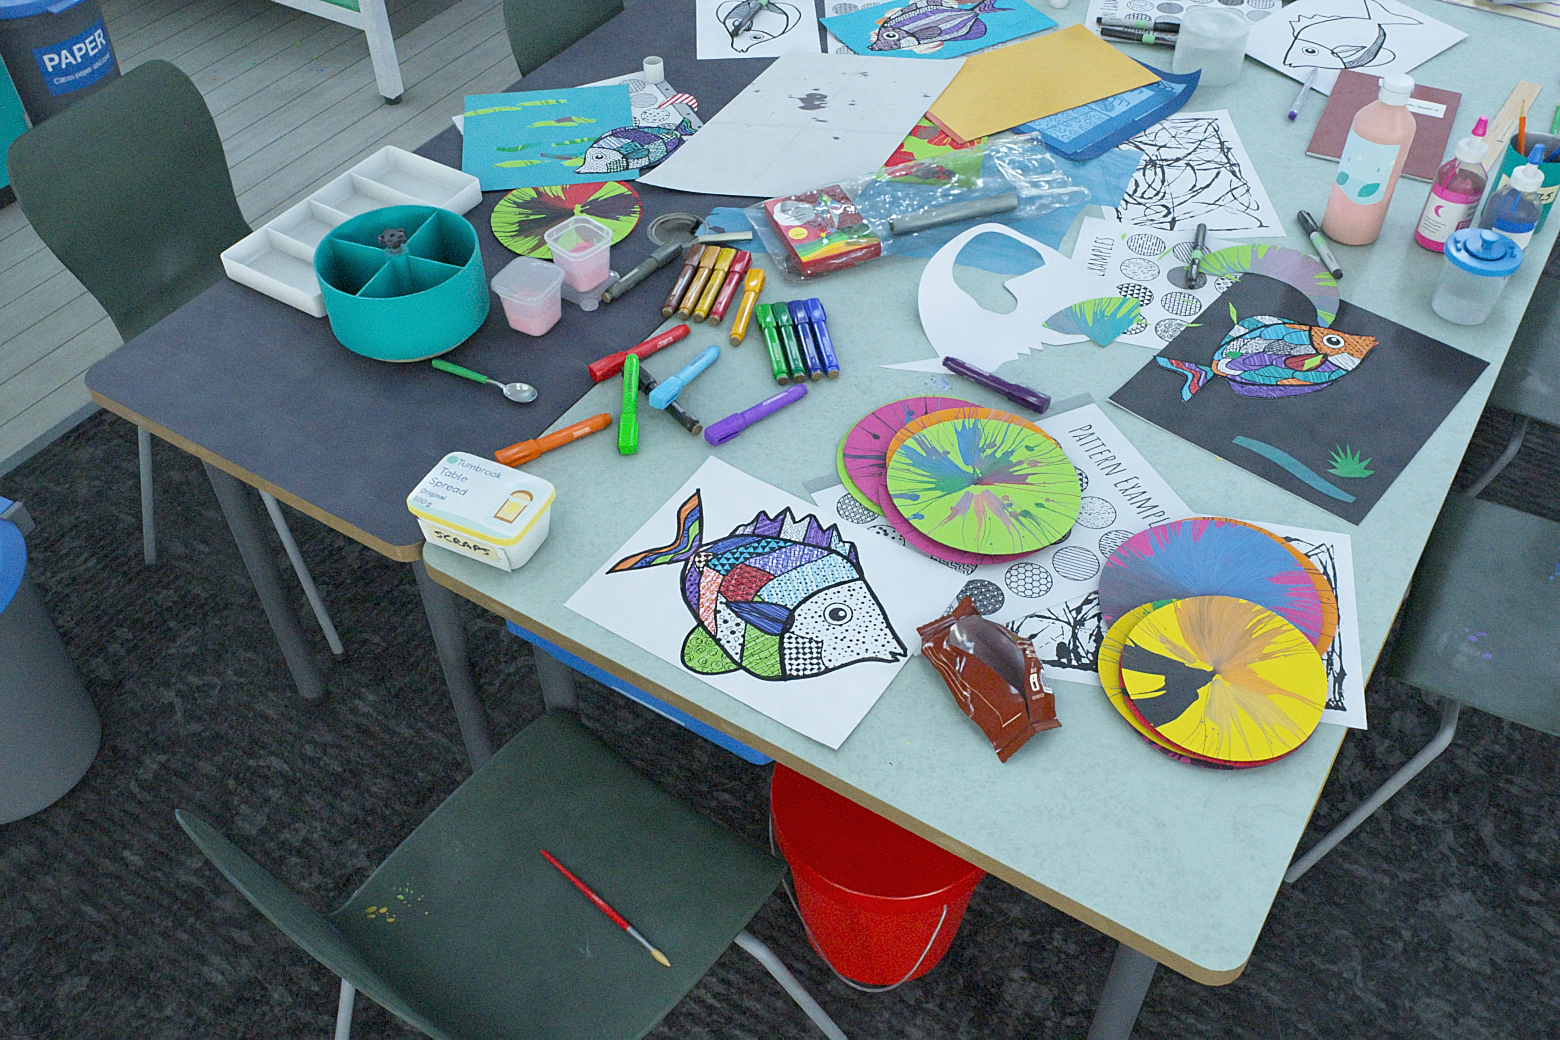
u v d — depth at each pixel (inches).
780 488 58.85
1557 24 86.24
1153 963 50.88
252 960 71.32
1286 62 82.82
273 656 85.02
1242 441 60.41
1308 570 55.16
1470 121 78.55
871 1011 69.10
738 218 72.68
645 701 54.12
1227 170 75.32
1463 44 84.69
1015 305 67.36
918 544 56.05
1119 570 55.10
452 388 63.55
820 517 57.55
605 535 57.07
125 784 78.76
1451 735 63.99
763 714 50.78
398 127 127.54
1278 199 73.38
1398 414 61.56
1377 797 67.36
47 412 100.80
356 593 88.47
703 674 52.03
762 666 52.24
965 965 70.72
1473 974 70.10
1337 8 86.96
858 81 81.88
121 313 79.82
